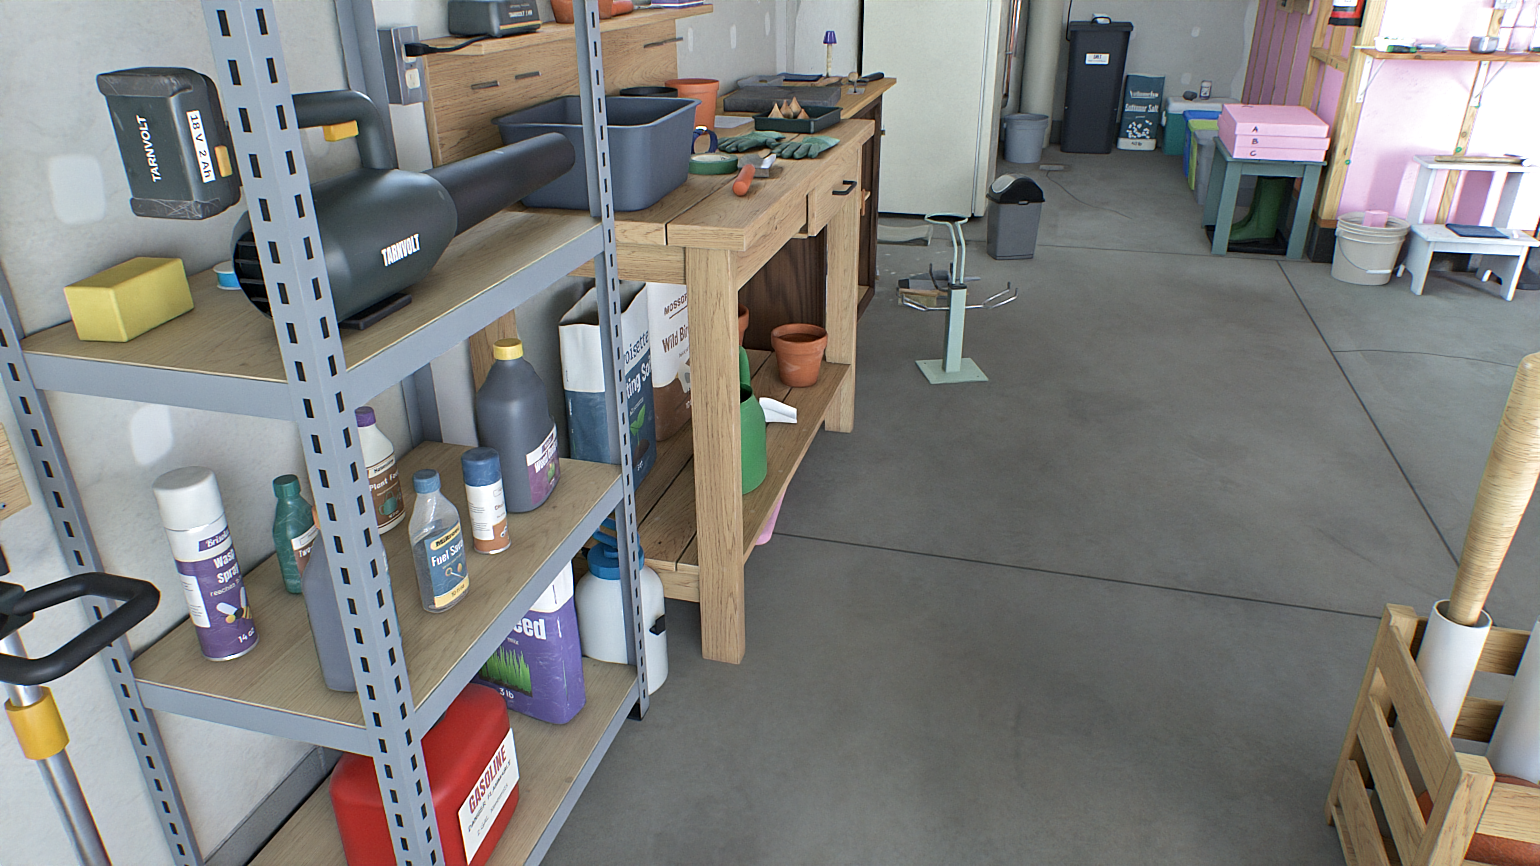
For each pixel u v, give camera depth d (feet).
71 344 3.494
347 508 3.326
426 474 4.250
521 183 4.698
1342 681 6.597
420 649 4.199
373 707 3.701
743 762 5.979
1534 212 14.151
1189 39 22.769
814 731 6.210
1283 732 6.176
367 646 3.574
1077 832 5.492
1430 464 9.316
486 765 4.809
